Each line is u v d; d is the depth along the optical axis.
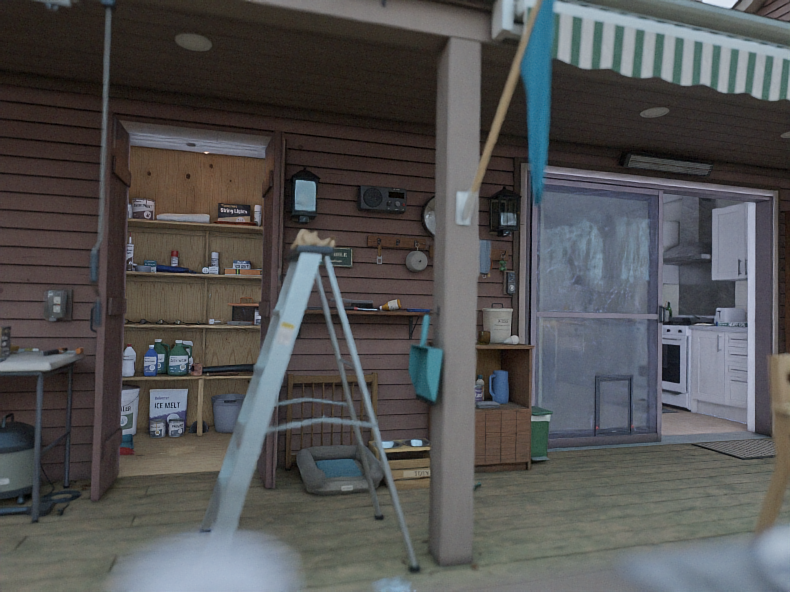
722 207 5.651
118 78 3.078
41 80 3.059
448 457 2.135
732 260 5.529
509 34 2.159
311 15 2.041
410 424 3.670
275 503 2.779
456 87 2.177
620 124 3.652
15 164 3.036
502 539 2.396
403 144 3.692
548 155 4.024
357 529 2.471
